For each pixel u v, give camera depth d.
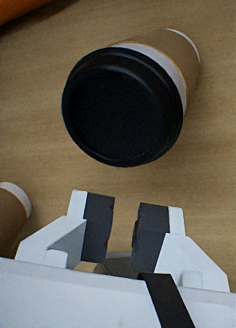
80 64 0.219
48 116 0.362
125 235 0.412
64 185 0.399
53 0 0.304
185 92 0.239
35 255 0.117
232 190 0.355
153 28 0.299
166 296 0.104
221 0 0.276
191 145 0.342
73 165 0.383
